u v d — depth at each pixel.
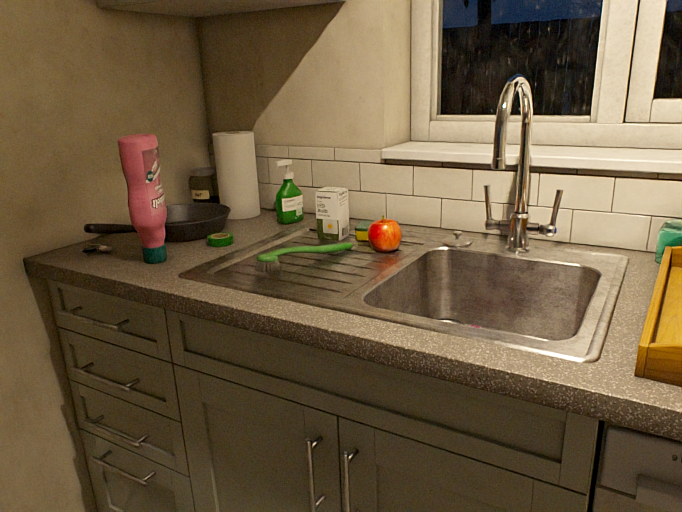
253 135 1.506
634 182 1.119
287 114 1.507
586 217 1.185
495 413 0.789
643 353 0.670
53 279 1.193
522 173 1.119
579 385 0.669
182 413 1.165
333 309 0.907
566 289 1.100
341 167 1.459
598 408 0.660
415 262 1.147
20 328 1.251
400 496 0.929
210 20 1.545
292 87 1.474
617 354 0.739
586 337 0.783
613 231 1.166
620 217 1.151
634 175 1.115
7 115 1.165
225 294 0.989
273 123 1.539
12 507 1.293
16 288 1.231
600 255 1.126
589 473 0.735
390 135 1.410
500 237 1.279
